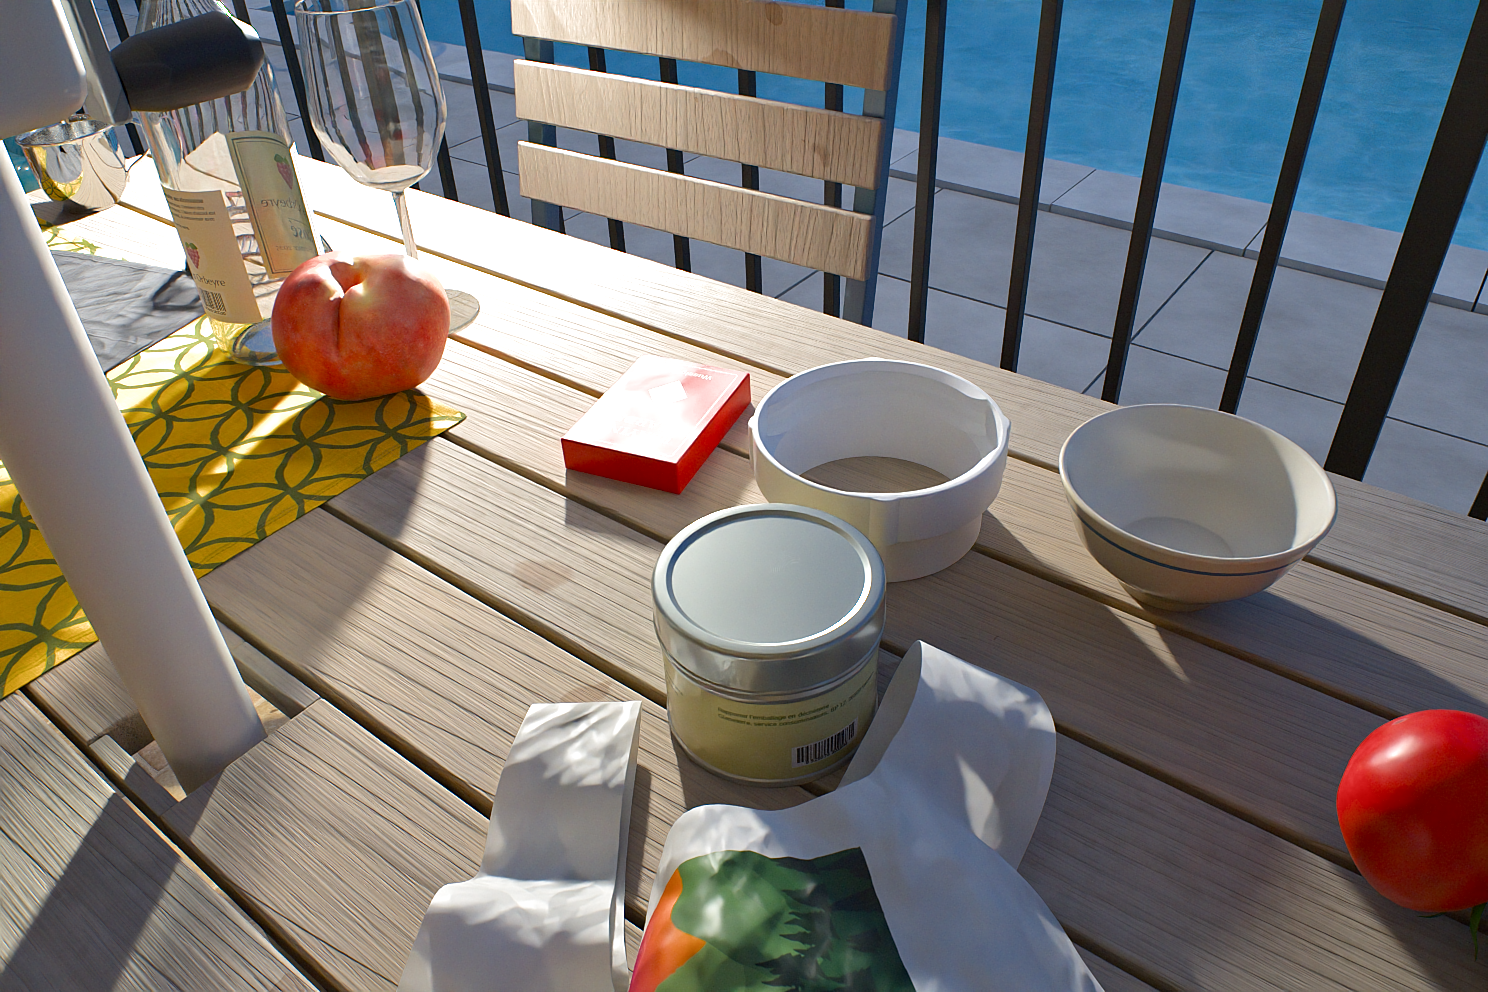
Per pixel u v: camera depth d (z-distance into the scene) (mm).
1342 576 468
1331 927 337
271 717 1413
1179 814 374
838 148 914
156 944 349
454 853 374
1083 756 396
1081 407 583
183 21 329
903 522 446
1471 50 726
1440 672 421
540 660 447
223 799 395
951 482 448
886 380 528
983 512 514
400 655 452
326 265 579
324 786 399
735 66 939
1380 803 313
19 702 438
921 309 1142
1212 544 468
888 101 890
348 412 607
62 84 279
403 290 572
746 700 363
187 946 348
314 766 406
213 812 391
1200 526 478
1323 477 435
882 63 862
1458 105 747
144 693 391
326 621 471
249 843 379
